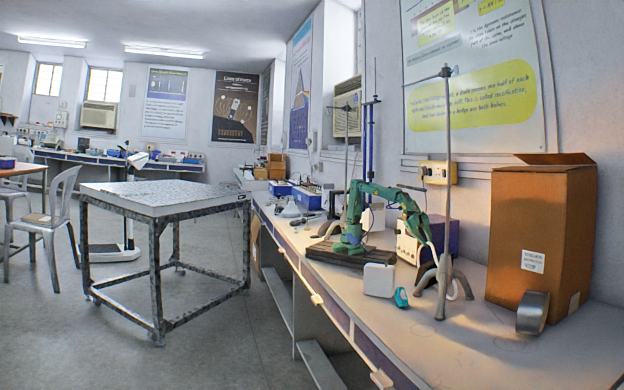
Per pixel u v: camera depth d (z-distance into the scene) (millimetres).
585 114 675
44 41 4105
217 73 5820
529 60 863
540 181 596
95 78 5383
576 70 712
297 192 2136
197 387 994
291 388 1069
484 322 553
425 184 1294
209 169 5454
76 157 4238
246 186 3263
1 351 762
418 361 448
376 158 1724
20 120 4429
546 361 368
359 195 1022
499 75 976
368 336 579
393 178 1538
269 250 2392
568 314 492
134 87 5281
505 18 963
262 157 4402
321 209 1913
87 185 1647
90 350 1046
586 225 552
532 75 849
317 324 1374
